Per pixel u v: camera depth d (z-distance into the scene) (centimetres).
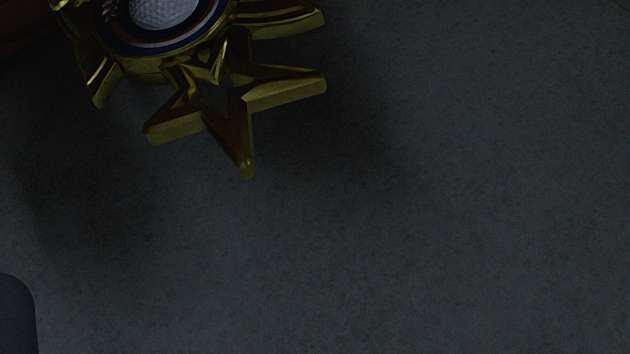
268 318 30.9
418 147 35.1
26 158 38.0
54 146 38.2
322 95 37.8
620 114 34.7
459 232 32.1
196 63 26.0
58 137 38.5
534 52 37.7
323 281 31.6
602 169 33.0
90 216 35.2
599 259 30.5
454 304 30.2
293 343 30.1
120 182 36.2
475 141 34.9
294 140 36.3
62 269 33.7
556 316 29.3
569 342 28.6
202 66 25.9
